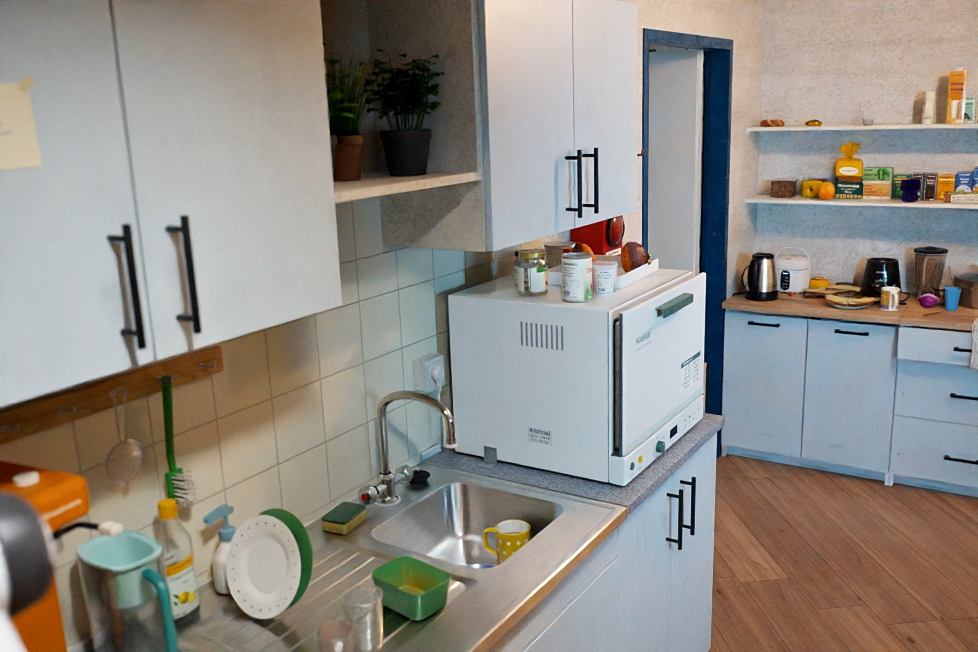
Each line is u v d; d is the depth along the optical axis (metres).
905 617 3.155
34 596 0.724
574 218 2.325
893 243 4.459
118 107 1.190
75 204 1.153
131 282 1.187
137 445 1.596
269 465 1.929
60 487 1.272
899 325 4.041
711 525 2.726
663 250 4.526
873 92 4.356
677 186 4.413
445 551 2.218
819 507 4.025
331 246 1.565
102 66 1.165
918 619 3.140
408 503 2.152
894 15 4.233
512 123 2.024
